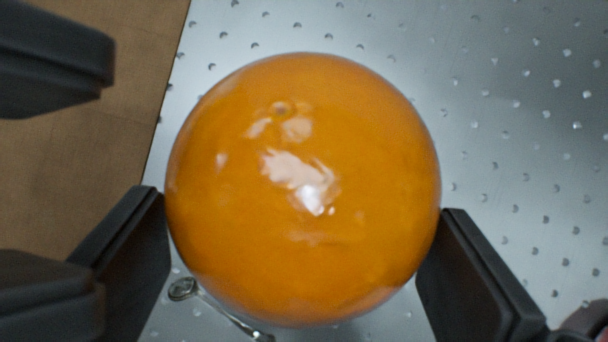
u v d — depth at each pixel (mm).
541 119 511
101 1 504
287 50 509
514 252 508
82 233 499
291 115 68
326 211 65
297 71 75
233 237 68
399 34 511
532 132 511
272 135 67
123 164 501
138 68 503
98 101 502
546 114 519
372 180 67
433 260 97
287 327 83
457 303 82
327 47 510
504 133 521
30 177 500
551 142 511
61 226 499
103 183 501
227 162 68
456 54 511
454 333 82
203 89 508
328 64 79
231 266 70
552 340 61
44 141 501
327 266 67
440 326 90
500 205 509
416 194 73
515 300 66
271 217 65
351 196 66
